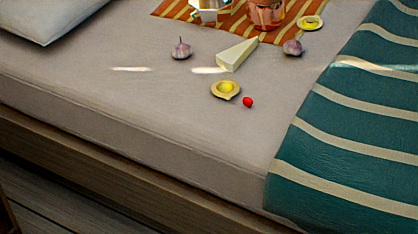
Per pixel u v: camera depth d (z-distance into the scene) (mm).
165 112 1740
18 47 2028
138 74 1874
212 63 1885
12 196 2322
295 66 1843
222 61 1844
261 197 1645
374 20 1913
